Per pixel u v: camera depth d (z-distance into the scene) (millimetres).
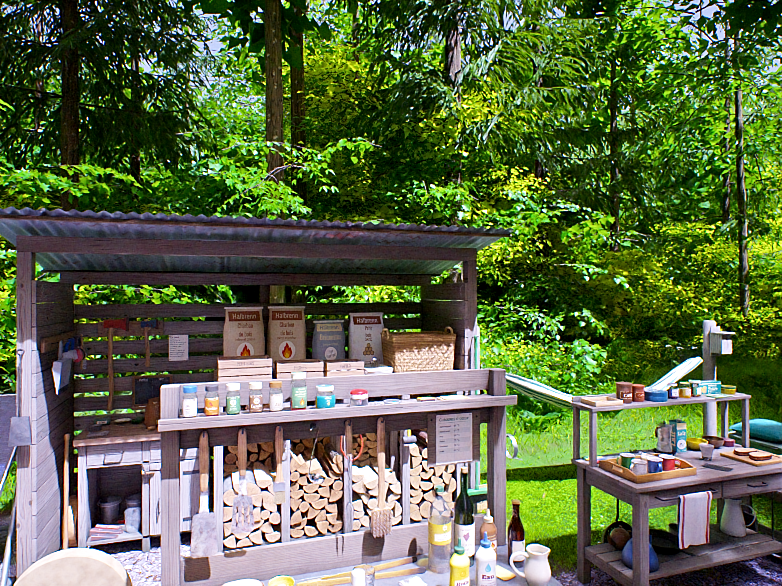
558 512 4385
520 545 1865
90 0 11284
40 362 3295
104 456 3670
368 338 4444
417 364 4077
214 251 3540
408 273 5080
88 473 3767
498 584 1761
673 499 2891
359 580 1549
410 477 4008
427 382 1977
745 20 11435
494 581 1713
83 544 3630
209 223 3268
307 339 4633
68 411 3918
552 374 8798
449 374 2005
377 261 4528
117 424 4009
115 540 3691
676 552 3215
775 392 8854
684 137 15294
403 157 10444
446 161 10096
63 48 8785
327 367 3859
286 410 1784
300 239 3773
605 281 12957
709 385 3604
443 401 1874
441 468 4098
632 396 3394
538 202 11131
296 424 1823
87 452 3638
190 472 3823
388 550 1927
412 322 4938
